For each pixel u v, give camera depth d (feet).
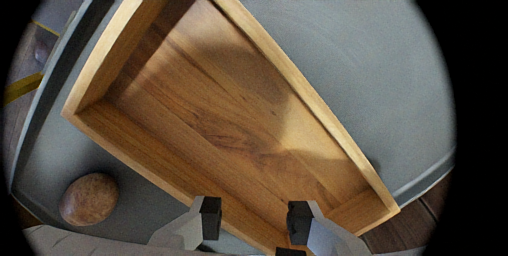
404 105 0.616
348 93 0.606
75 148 0.736
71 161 0.768
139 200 0.860
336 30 0.521
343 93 0.607
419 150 0.702
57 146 0.734
